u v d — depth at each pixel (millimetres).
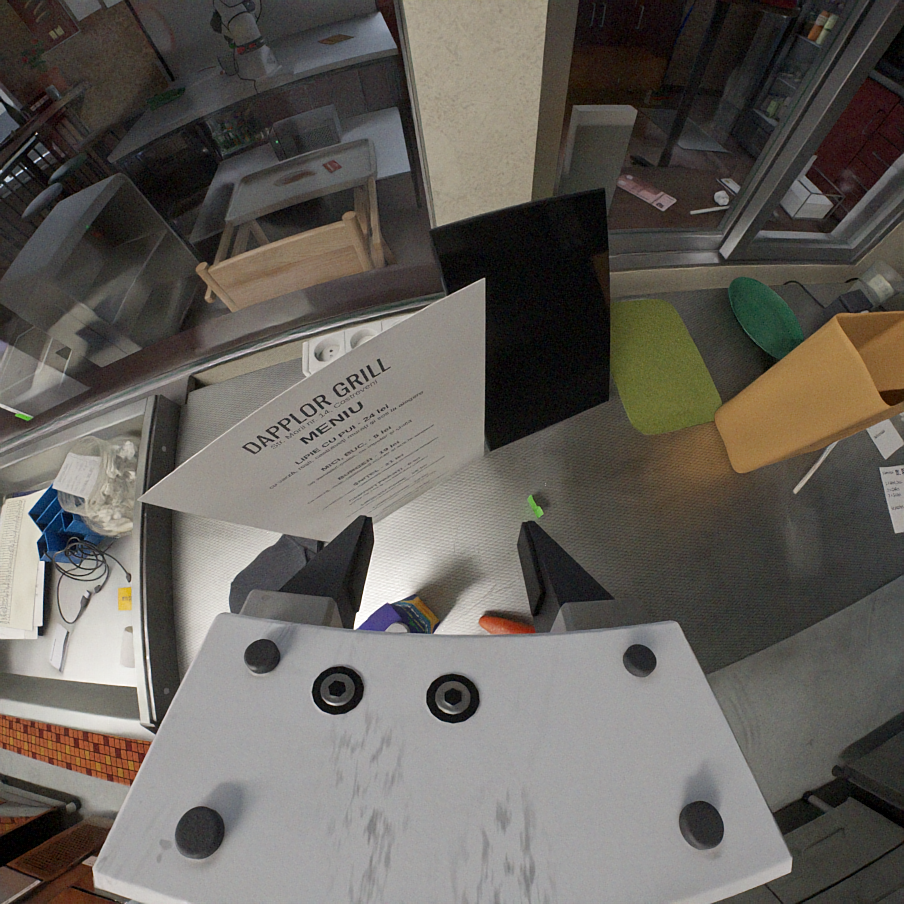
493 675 51
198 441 492
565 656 54
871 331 256
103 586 472
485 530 417
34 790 886
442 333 185
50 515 457
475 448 399
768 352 441
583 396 398
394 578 408
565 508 417
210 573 424
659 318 490
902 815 467
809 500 383
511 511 422
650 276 528
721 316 489
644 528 400
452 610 391
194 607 410
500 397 362
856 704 811
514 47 210
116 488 416
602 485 422
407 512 432
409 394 220
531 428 404
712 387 447
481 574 401
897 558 336
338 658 52
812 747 794
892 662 831
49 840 624
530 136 295
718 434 428
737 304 490
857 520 363
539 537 114
